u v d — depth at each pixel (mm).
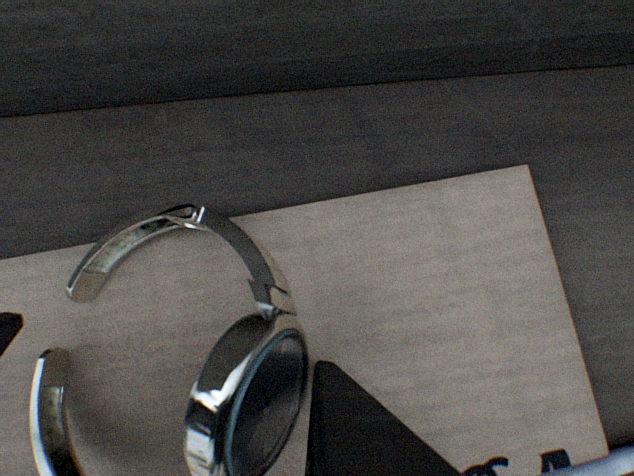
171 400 104
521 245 108
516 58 114
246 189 118
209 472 71
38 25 91
